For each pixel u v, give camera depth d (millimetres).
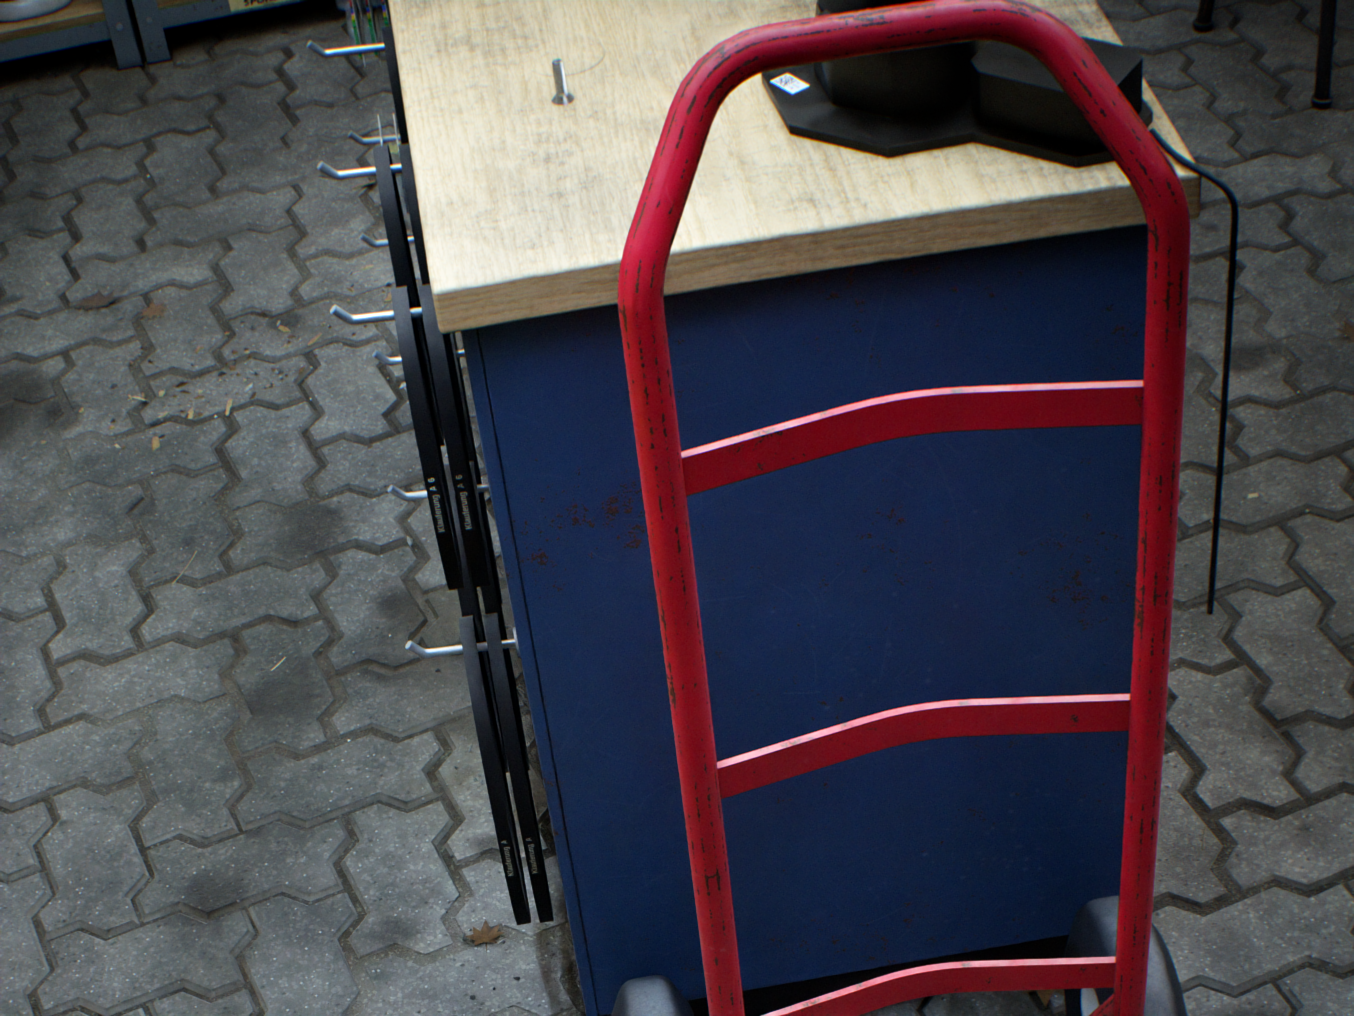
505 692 2205
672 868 2271
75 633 3015
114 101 3887
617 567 2002
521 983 2561
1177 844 2569
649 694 2109
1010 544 2028
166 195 3665
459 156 1889
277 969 2615
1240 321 3138
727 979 1886
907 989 1974
